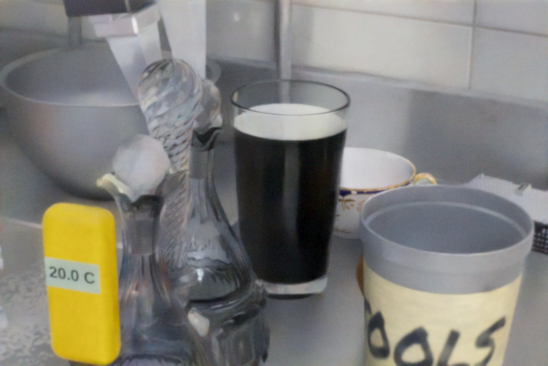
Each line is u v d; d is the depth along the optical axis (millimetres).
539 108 986
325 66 1084
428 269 603
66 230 467
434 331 622
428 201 695
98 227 464
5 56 1214
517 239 658
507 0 987
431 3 1018
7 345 751
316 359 744
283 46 1038
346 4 1053
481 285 610
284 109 833
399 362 641
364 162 974
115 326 487
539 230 897
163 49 1065
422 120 1038
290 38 1039
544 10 976
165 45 1150
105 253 470
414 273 611
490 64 1014
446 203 694
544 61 992
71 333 486
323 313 805
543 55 990
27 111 922
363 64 1067
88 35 1185
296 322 792
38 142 929
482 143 1021
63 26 1195
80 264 471
